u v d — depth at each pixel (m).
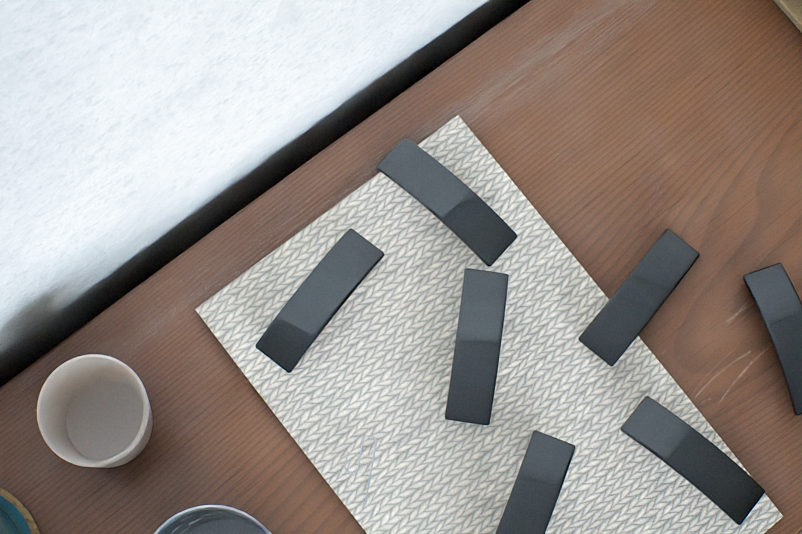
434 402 0.920
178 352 0.926
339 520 0.905
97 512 0.900
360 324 0.929
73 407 0.909
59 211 0.786
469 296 0.921
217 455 0.912
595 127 0.971
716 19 0.993
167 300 0.933
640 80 0.980
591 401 0.924
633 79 0.980
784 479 0.922
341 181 0.956
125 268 0.955
